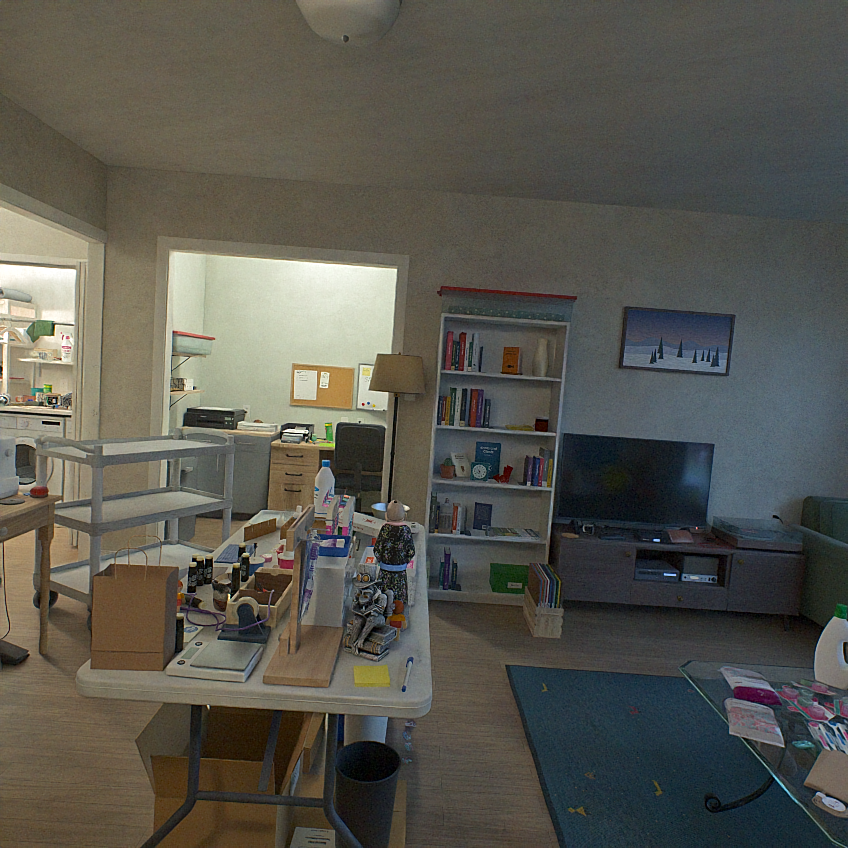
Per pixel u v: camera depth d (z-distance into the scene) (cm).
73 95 285.0
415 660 144.6
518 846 186.5
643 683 294.1
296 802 143.3
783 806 213.0
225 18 211.4
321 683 128.8
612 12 191.9
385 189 390.6
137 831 181.2
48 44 238.7
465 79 241.9
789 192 344.3
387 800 174.3
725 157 301.0
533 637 340.7
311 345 581.6
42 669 268.3
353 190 390.5
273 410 586.2
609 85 238.2
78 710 239.8
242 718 200.8
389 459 403.2
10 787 195.4
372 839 173.5
